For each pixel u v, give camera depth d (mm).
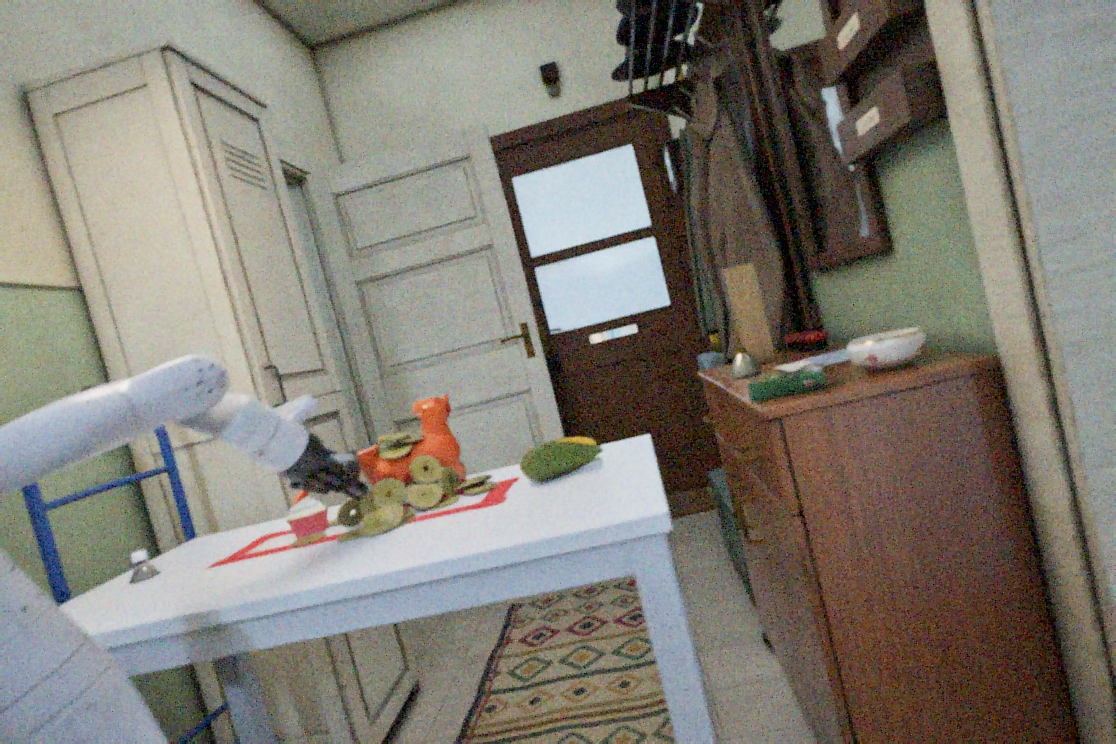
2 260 1420
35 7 1687
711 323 2203
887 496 910
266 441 862
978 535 902
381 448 3119
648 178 3418
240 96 1821
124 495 1591
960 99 822
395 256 3031
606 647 2031
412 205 3007
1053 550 860
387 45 3499
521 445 3051
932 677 925
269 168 1911
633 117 3399
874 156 1094
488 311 3012
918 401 895
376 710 1753
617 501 829
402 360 3076
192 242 1562
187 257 1573
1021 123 755
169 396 744
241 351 1573
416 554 818
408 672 1990
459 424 3073
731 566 2412
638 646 1986
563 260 3507
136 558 1080
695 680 758
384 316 3066
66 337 1536
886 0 861
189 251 1571
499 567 772
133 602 941
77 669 560
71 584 1396
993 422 887
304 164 3068
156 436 1487
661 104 2477
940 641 920
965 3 771
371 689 1753
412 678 2008
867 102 983
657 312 3473
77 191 1588
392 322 3065
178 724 1585
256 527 1317
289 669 1639
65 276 1575
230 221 1638
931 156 944
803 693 1230
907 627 923
